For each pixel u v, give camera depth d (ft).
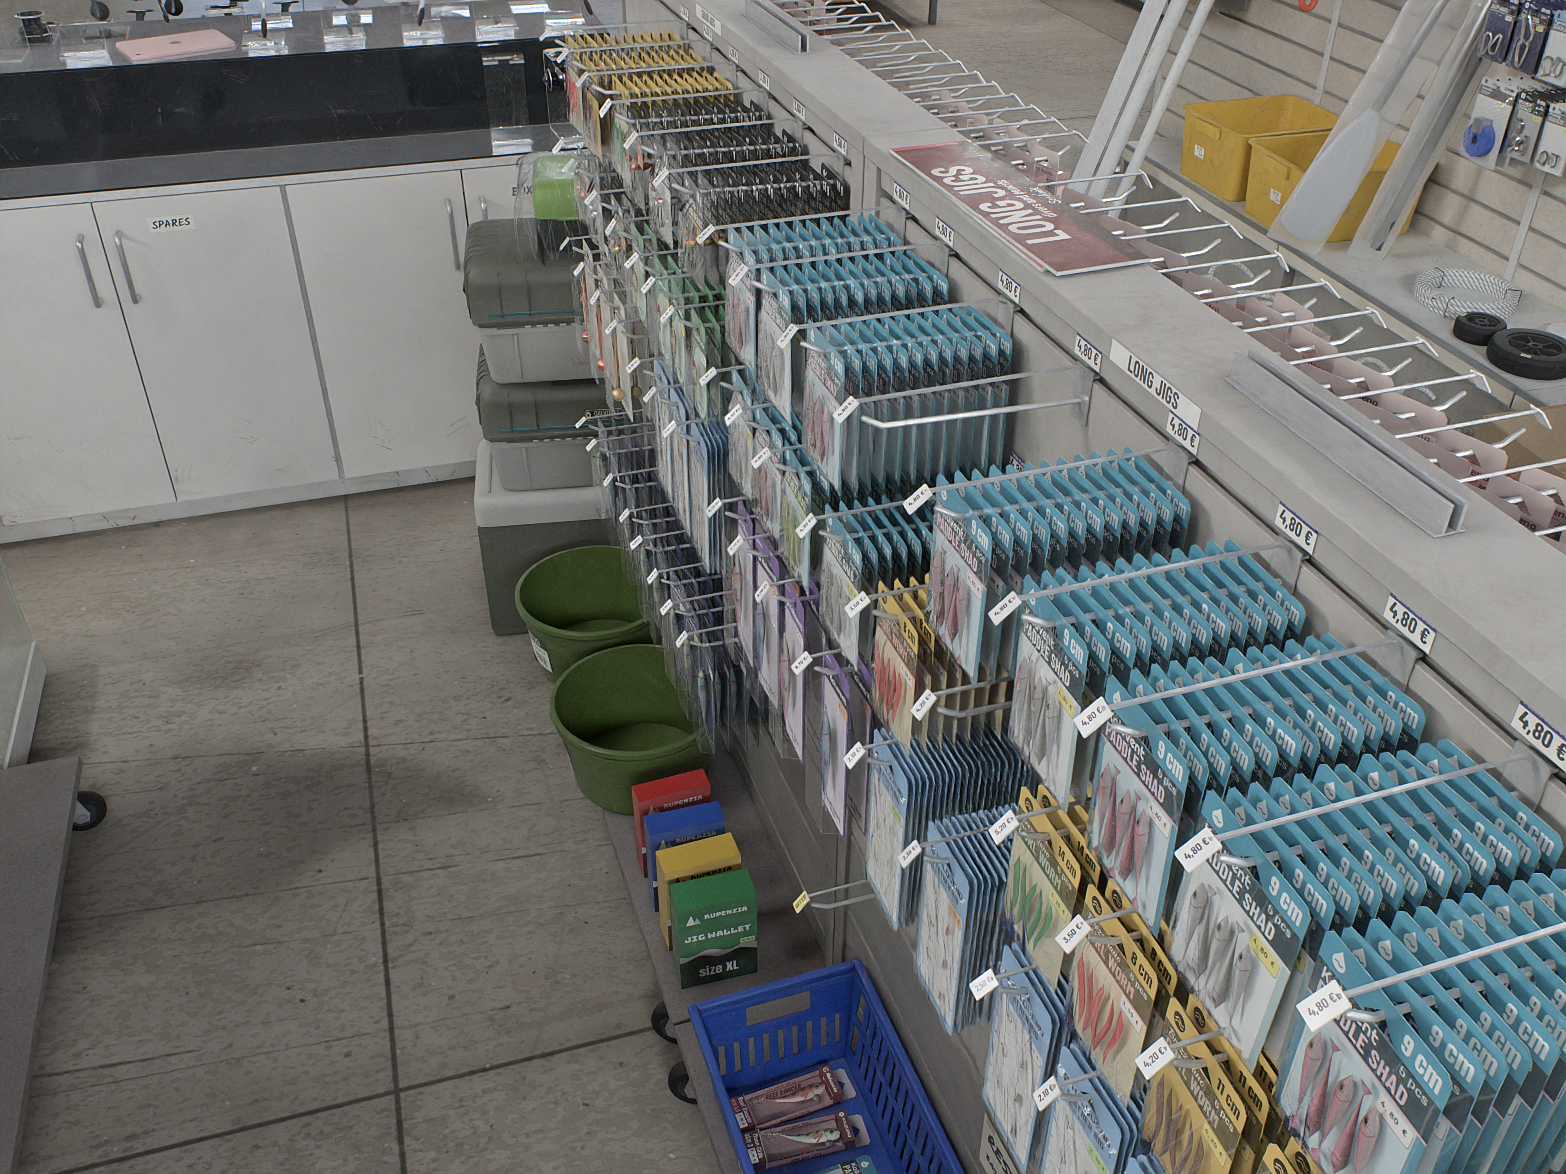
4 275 9.283
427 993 7.102
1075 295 3.326
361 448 10.735
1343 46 13.871
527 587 8.507
